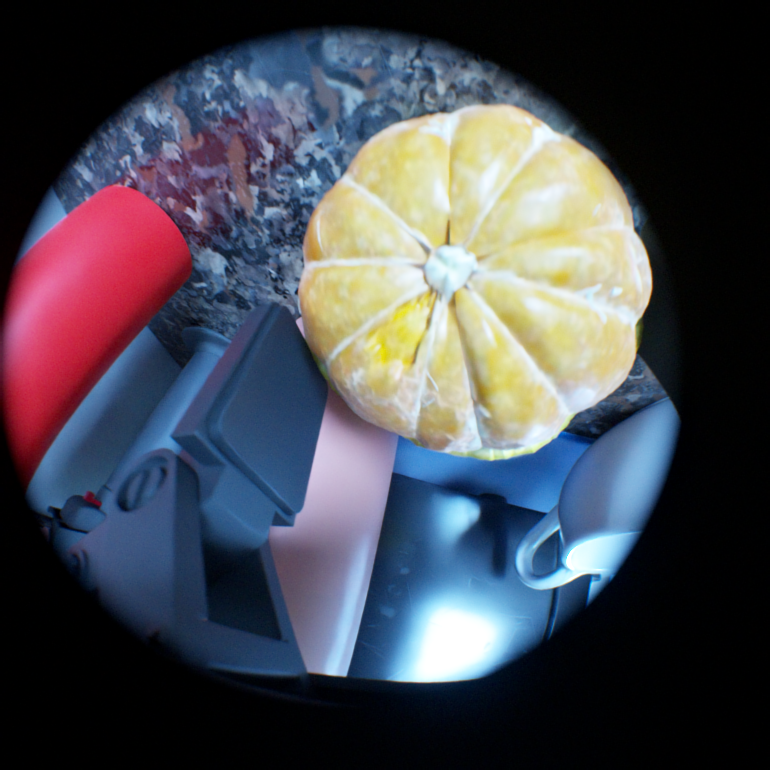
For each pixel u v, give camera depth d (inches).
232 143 3.38
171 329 7.89
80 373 3.70
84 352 3.68
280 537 2.99
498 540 7.67
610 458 4.13
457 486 10.20
